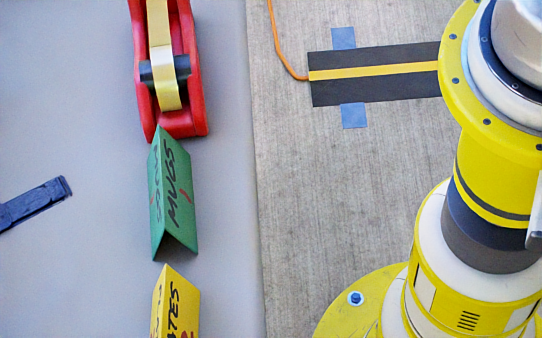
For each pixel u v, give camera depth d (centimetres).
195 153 78.3
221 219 74.9
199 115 76.6
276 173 162.3
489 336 95.8
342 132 166.1
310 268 152.5
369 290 145.0
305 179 161.4
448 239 86.7
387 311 113.2
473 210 77.9
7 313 71.5
